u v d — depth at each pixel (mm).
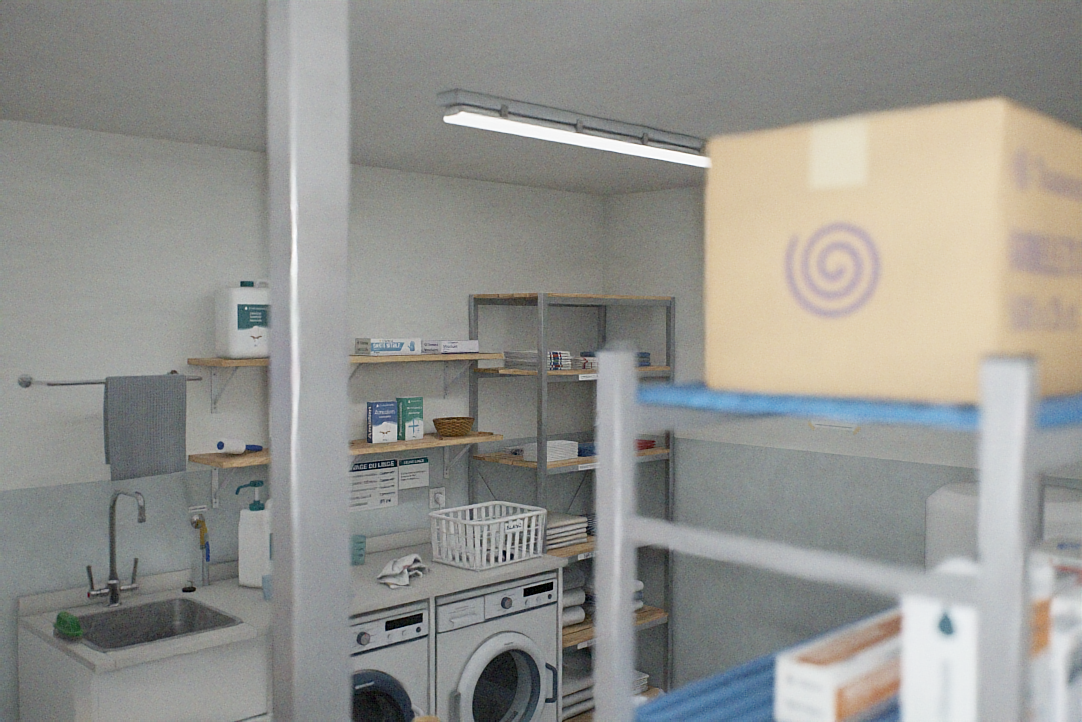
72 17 2130
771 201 1026
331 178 1390
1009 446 803
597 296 4416
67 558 3384
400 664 3574
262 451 3759
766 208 1030
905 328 934
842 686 1090
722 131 3372
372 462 4201
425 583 3702
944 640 904
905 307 934
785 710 1118
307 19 1358
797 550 953
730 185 1060
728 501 4615
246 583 3630
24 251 3265
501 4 2032
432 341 4209
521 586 3960
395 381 4273
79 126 3326
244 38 2284
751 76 2618
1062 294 994
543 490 4224
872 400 946
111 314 3459
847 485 4194
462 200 4491
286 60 1354
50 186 3313
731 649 4623
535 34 2243
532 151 3780
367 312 4167
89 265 3405
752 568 4532
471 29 2207
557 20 2139
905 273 933
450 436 4260
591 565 5130
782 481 4412
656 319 4887
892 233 940
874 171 951
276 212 1381
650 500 4939
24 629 3229
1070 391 1023
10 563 3264
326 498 1400
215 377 3716
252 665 3182
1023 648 812
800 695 1104
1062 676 1038
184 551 3661
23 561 3290
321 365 1388
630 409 1108
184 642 3012
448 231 4442
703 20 2135
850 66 2513
